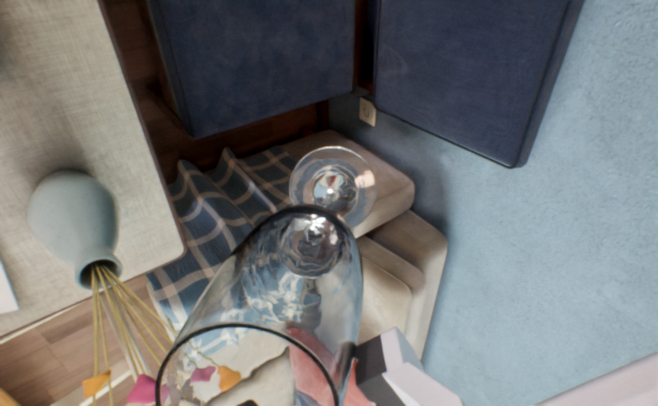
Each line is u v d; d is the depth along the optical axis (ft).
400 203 4.068
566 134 2.826
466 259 4.171
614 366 3.252
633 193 2.626
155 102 3.813
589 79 2.570
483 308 4.258
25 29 1.289
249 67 2.892
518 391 4.332
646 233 2.658
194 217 3.530
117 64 1.498
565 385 3.756
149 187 1.829
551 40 2.355
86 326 4.842
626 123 2.500
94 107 1.525
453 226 4.133
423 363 5.773
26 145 1.453
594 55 2.494
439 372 5.511
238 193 3.817
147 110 3.986
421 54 3.008
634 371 0.208
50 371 4.858
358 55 3.924
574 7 2.269
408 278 3.716
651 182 2.517
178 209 3.648
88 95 1.492
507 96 2.653
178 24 2.490
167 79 3.111
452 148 3.728
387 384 0.348
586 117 2.675
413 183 4.205
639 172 2.549
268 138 5.060
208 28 2.584
